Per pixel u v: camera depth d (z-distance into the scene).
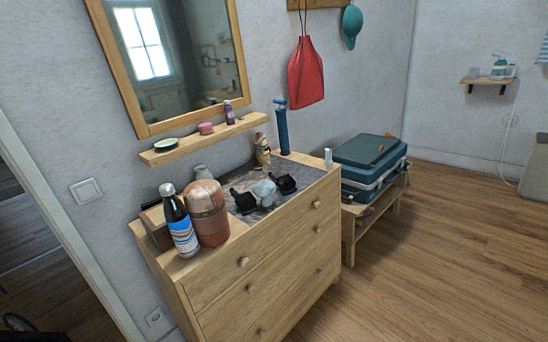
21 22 0.723
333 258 1.512
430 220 2.066
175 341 1.398
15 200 3.313
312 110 1.738
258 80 1.355
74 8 0.791
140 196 1.081
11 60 0.728
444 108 2.594
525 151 2.284
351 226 1.551
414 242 1.885
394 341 1.321
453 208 2.158
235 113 1.307
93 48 0.848
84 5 0.805
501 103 2.267
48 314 1.722
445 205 2.204
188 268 0.798
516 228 1.883
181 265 0.813
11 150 0.764
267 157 1.373
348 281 1.664
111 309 1.109
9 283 2.020
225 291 0.933
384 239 1.946
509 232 1.859
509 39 2.073
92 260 0.999
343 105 1.990
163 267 0.815
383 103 2.473
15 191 3.549
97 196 0.959
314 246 1.312
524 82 2.112
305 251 1.262
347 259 1.727
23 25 0.727
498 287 1.506
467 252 1.750
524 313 1.363
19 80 0.749
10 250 2.394
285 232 1.101
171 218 0.754
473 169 2.616
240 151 1.394
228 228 0.892
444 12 2.291
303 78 1.460
